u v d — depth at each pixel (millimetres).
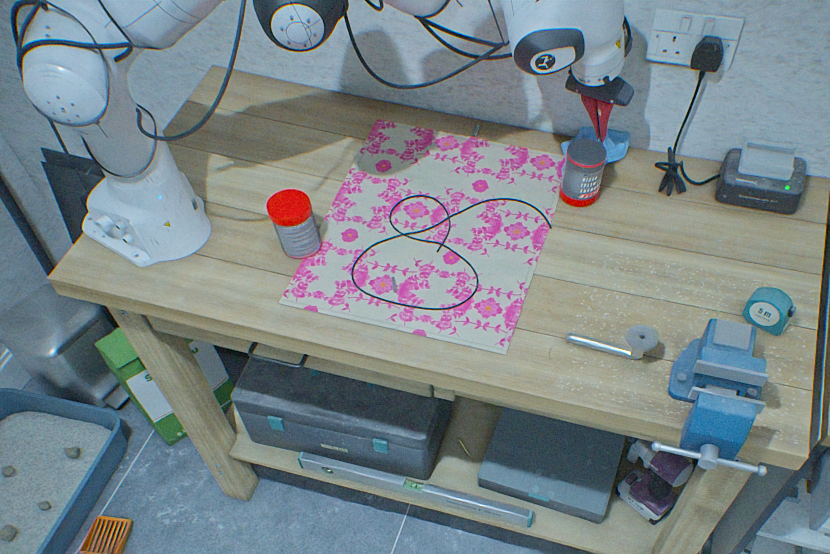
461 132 1560
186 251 1370
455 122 1577
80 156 2054
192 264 1365
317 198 1457
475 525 2075
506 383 1228
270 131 1558
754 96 1396
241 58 1644
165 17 1027
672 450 1110
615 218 1429
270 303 1318
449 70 1521
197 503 2114
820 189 1463
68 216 2180
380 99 1623
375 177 1488
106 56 1078
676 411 1198
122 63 1114
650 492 1770
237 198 1456
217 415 1815
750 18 1295
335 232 1409
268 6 985
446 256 1378
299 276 1350
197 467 2174
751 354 1160
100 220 1335
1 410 2205
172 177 1283
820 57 1317
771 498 1453
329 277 1350
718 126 1460
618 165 1506
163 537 2061
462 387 1257
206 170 1496
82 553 2039
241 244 1392
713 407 1063
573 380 1231
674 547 1611
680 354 1244
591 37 1184
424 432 1720
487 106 1561
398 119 1581
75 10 1079
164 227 1324
